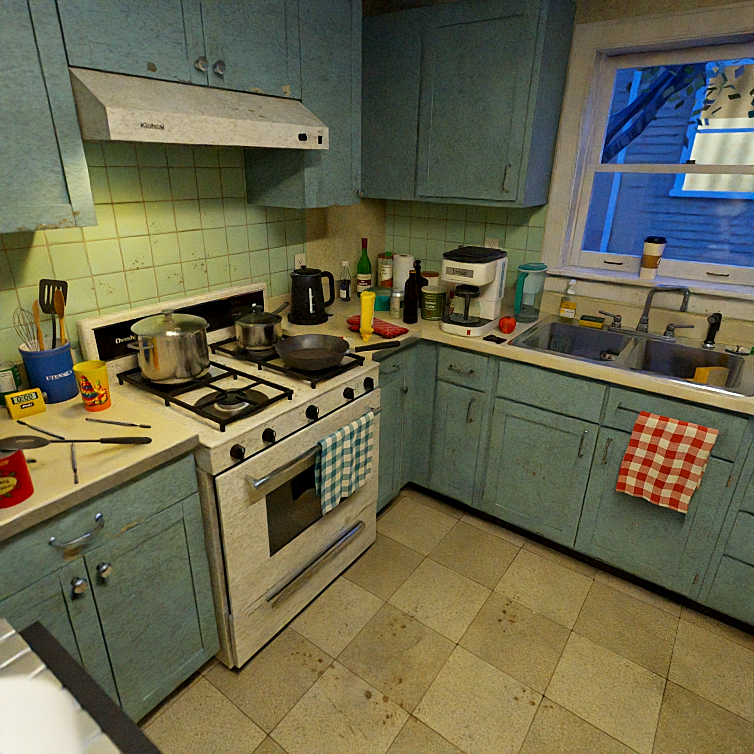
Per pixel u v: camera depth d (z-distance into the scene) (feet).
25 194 3.815
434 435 7.623
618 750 4.871
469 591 6.612
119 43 4.085
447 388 7.224
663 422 5.470
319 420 5.450
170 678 4.909
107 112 3.741
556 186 7.351
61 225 4.035
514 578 6.832
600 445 6.151
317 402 5.365
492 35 6.344
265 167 6.309
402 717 5.112
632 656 5.791
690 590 6.045
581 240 7.718
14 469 3.344
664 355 6.767
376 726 5.028
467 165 7.021
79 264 5.203
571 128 7.020
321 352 6.057
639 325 6.955
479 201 7.114
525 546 7.404
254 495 4.861
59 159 3.939
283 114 5.216
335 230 8.243
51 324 5.127
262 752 4.797
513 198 6.761
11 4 3.496
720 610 5.974
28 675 2.439
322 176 6.267
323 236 8.047
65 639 3.935
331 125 6.182
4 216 3.722
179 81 4.523
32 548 3.530
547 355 6.202
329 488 5.491
